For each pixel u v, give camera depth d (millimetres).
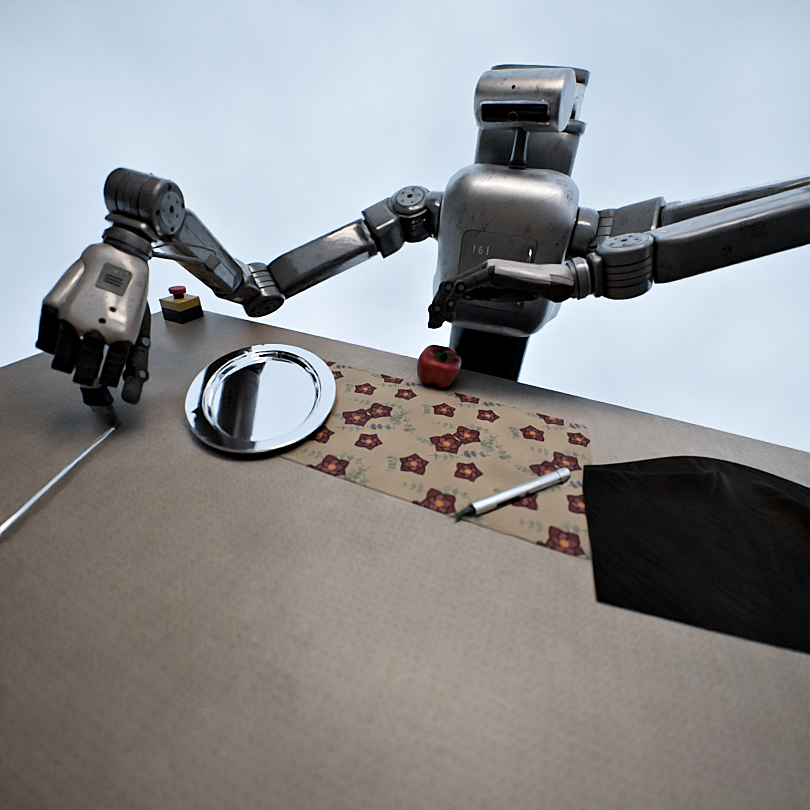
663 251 493
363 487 453
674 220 693
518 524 419
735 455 568
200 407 542
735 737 246
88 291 425
